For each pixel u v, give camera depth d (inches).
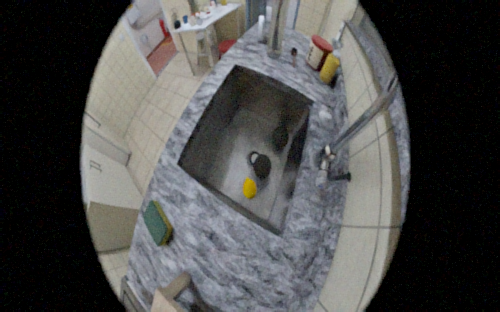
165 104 59.77
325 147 8.98
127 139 54.80
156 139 52.96
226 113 20.32
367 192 5.35
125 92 46.46
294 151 17.88
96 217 12.64
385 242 2.50
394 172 3.05
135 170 48.25
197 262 9.12
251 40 18.66
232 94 19.80
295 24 42.47
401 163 2.28
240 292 8.30
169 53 80.62
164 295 4.66
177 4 40.11
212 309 7.63
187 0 37.87
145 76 58.15
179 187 11.20
